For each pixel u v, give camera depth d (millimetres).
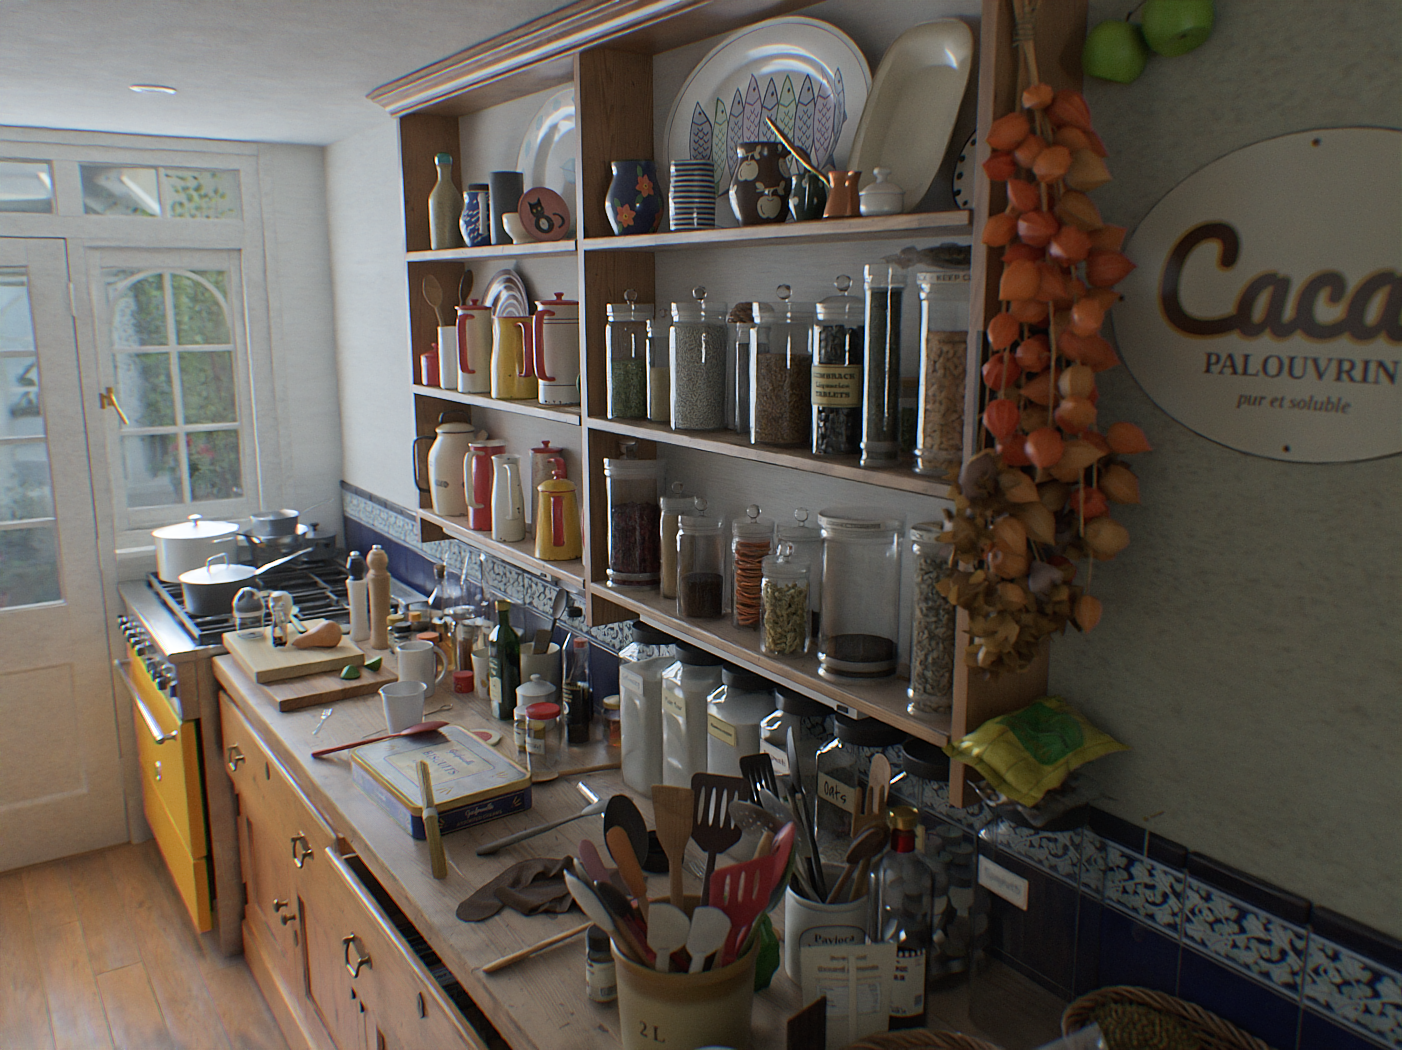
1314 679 1239
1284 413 1229
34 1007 3008
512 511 2577
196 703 3060
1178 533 1356
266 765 2632
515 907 1793
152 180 9197
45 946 3288
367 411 3794
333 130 3492
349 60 2430
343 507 4110
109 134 3518
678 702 2044
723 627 1961
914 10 1608
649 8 1830
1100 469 1346
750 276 1989
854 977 1408
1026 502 1337
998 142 1254
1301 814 1269
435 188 2744
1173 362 1331
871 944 1409
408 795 2062
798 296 1887
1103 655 1464
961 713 1466
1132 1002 1415
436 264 2954
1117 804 1472
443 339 2784
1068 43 1366
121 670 3613
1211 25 1224
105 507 3690
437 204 2734
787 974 1630
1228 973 1356
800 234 1618
